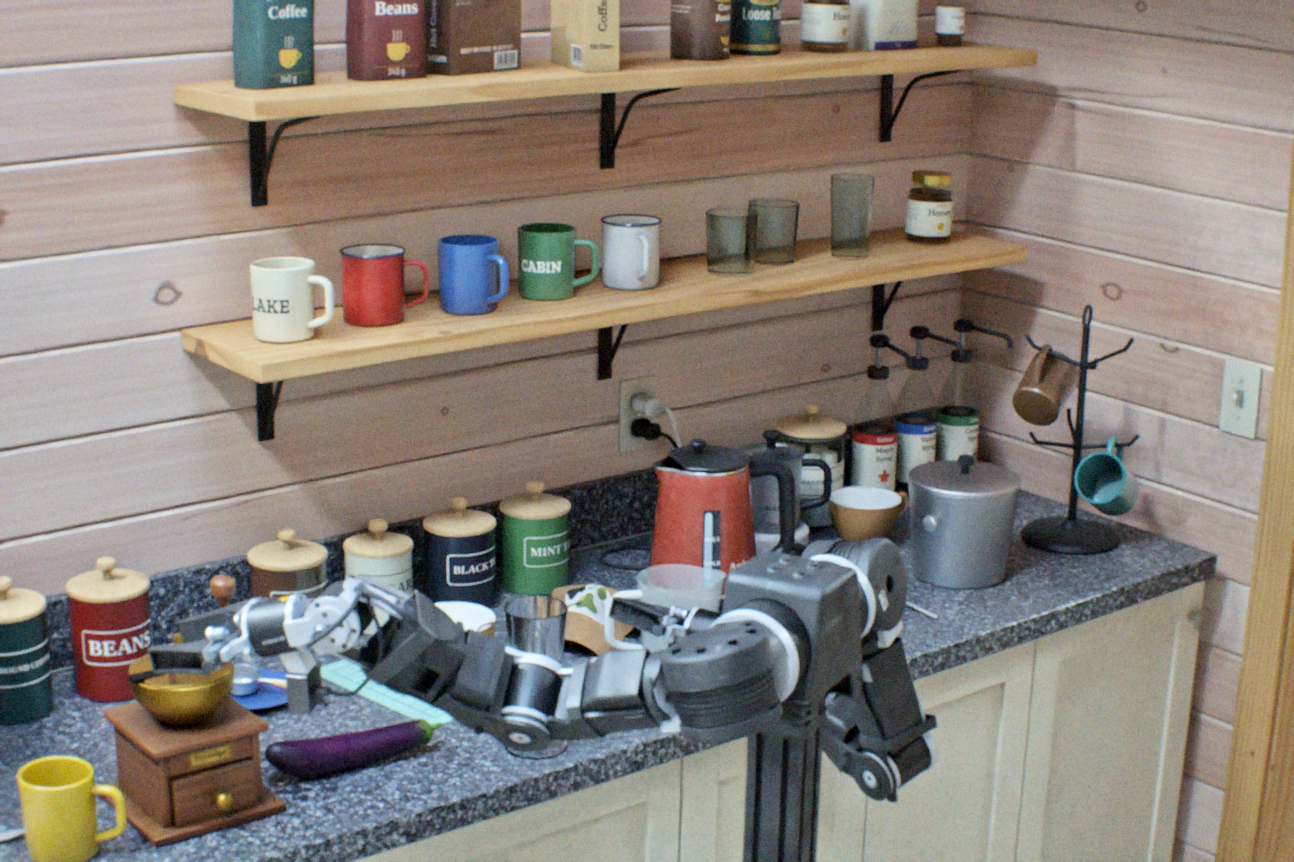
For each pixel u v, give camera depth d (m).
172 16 2.518
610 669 1.993
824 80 3.231
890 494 3.165
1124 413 3.297
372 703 2.538
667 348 3.156
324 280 2.544
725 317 3.215
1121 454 3.148
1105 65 3.207
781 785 2.108
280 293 2.536
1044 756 2.990
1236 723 3.185
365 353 2.551
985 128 3.437
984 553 2.946
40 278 2.490
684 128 3.076
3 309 2.468
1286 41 2.923
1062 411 3.405
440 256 2.716
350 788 2.304
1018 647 2.886
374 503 2.884
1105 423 3.333
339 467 2.833
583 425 3.088
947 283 3.518
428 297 2.830
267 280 2.533
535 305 2.790
